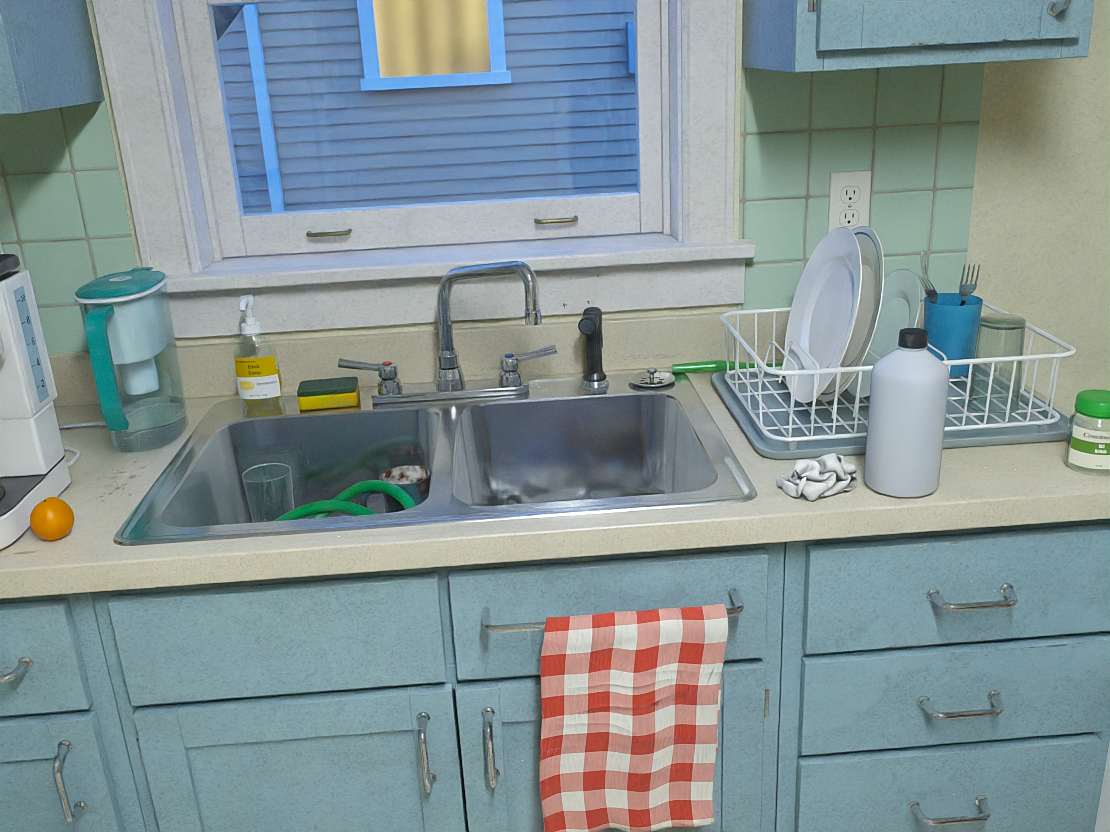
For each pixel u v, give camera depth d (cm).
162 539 123.7
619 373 177.2
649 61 172.5
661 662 124.3
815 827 142.4
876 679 134.5
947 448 139.1
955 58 136.4
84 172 163.1
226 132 172.3
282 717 130.8
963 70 166.2
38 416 132.6
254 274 166.0
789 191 171.3
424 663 129.3
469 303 173.3
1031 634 133.6
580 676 124.4
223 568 120.7
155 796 133.7
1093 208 175.9
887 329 151.6
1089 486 126.1
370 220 178.7
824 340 150.5
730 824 141.3
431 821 137.9
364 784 136.1
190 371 173.8
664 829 141.9
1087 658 135.5
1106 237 177.8
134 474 144.5
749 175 169.9
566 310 174.8
